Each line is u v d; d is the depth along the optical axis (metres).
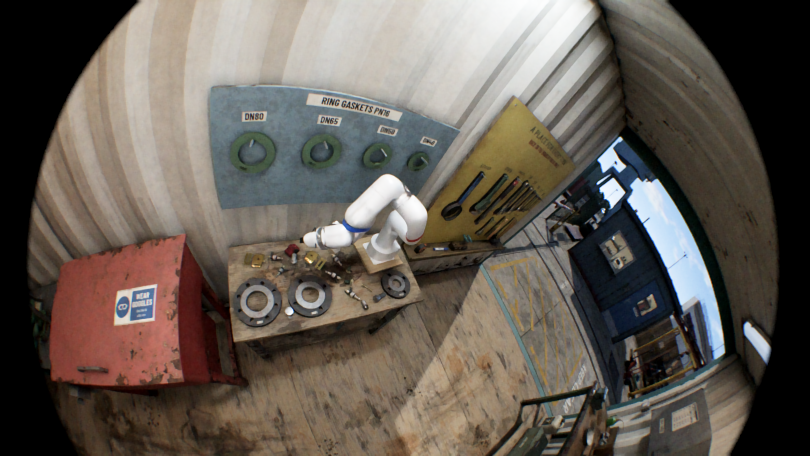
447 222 1.339
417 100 0.587
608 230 4.181
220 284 0.980
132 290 0.293
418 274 2.097
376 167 0.728
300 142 0.526
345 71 0.419
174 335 0.341
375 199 0.600
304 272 0.863
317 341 1.151
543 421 1.447
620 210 3.752
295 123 0.464
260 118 0.396
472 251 1.671
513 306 2.570
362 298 0.925
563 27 0.287
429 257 1.420
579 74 0.495
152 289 0.345
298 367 1.224
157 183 0.348
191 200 0.494
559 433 1.390
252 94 0.326
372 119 0.556
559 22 0.274
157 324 0.319
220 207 0.580
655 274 3.022
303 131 0.499
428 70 0.488
